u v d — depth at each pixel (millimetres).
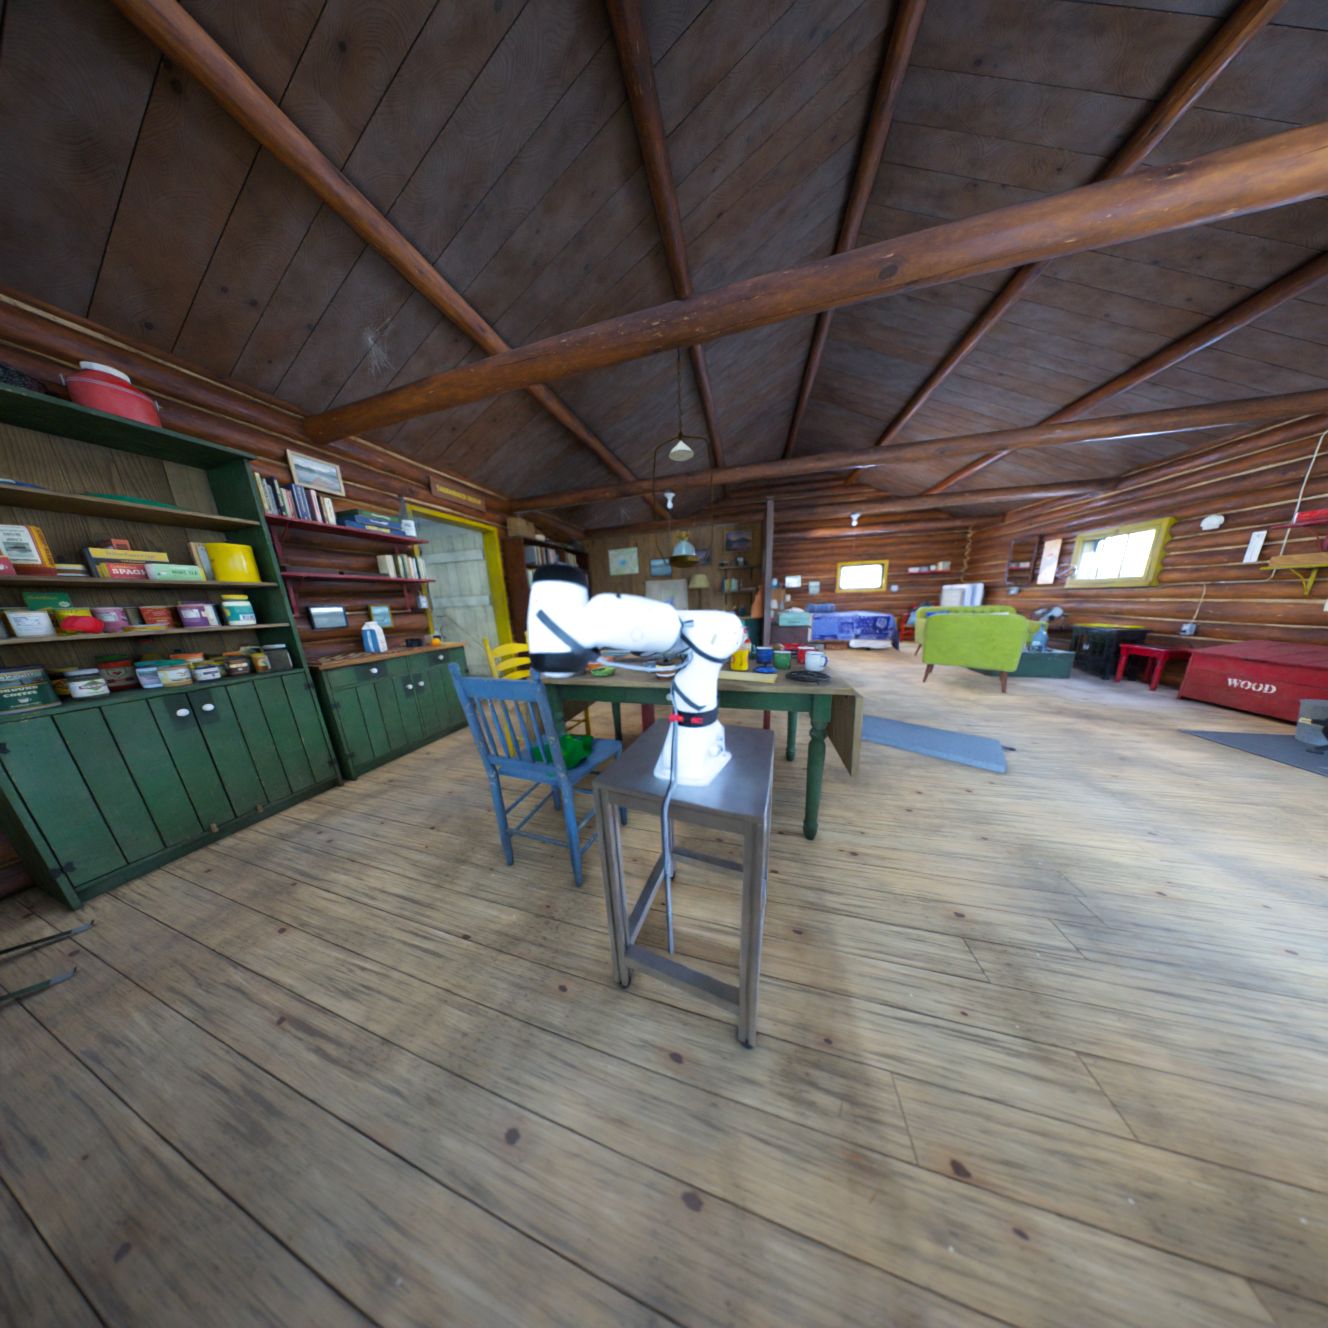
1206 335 2093
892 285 1141
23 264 1110
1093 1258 461
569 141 1448
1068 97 1550
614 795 698
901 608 6776
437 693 2506
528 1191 545
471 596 3823
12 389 978
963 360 3120
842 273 1143
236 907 1113
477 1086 675
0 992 852
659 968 784
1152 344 2365
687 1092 658
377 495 2392
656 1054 719
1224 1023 709
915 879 1141
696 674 718
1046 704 2785
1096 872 1123
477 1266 478
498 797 1207
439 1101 653
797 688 1176
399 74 1117
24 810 1021
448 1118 630
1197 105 1430
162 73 939
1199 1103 599
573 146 1468
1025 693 3102
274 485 1715
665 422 3795
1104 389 2731
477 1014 801
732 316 1273
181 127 1026
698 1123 616
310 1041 751
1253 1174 520
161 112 990
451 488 2979
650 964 793
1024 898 1044
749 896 621
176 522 1441
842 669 4429
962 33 1503
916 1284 452
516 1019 790
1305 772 1624
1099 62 1432
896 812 1501
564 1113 634
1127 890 1048
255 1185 552
